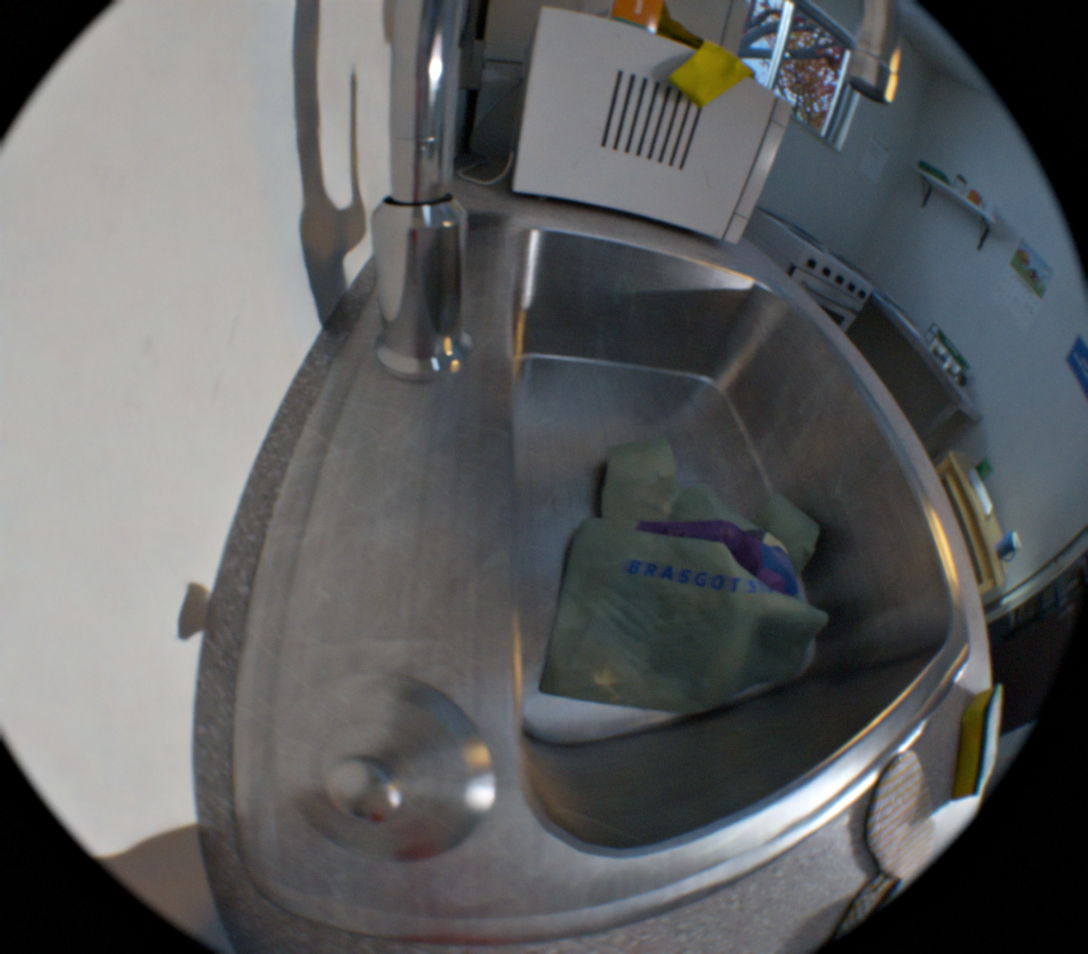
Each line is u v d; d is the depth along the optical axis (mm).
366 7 93
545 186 381
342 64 110
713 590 229
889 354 1238
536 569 290
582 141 329
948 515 170
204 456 96
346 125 148
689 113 280
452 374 174
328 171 149
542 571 289
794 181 1099
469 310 212
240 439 120
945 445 842
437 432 151
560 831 65
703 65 215
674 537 263
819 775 64
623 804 97
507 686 94
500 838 61
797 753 90
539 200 414
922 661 98
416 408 158
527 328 429
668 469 322
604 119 303
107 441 51
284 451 136
